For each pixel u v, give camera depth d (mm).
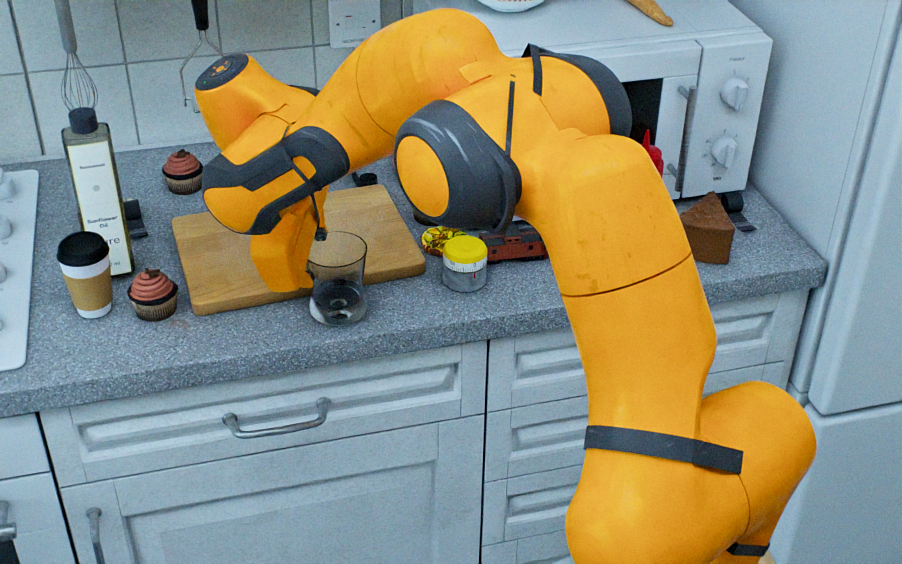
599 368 880
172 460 1524
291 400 1526
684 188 1738
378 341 1487
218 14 1792
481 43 957
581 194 845
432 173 872
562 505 1805
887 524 1930
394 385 1559
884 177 1484
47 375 1401
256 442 1546
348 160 1064
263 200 1158
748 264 1628
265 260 1352
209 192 1196
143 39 1781
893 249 1557
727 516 877
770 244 1673
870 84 1481
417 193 893
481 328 1522
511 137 868
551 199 863
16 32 1730
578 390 1658
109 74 1798
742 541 941
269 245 1348
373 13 1851
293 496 1630
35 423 1425
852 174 1551
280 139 1105
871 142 1517
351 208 1695
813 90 1616
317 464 1600
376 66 985
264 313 1513
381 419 1585
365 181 1752
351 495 1655
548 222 873
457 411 1616
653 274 848
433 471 1678
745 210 1751
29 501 1493
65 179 1793
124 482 1523
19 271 1573
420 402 1589
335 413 1562
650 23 1664
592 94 933
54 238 1654
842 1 1517
